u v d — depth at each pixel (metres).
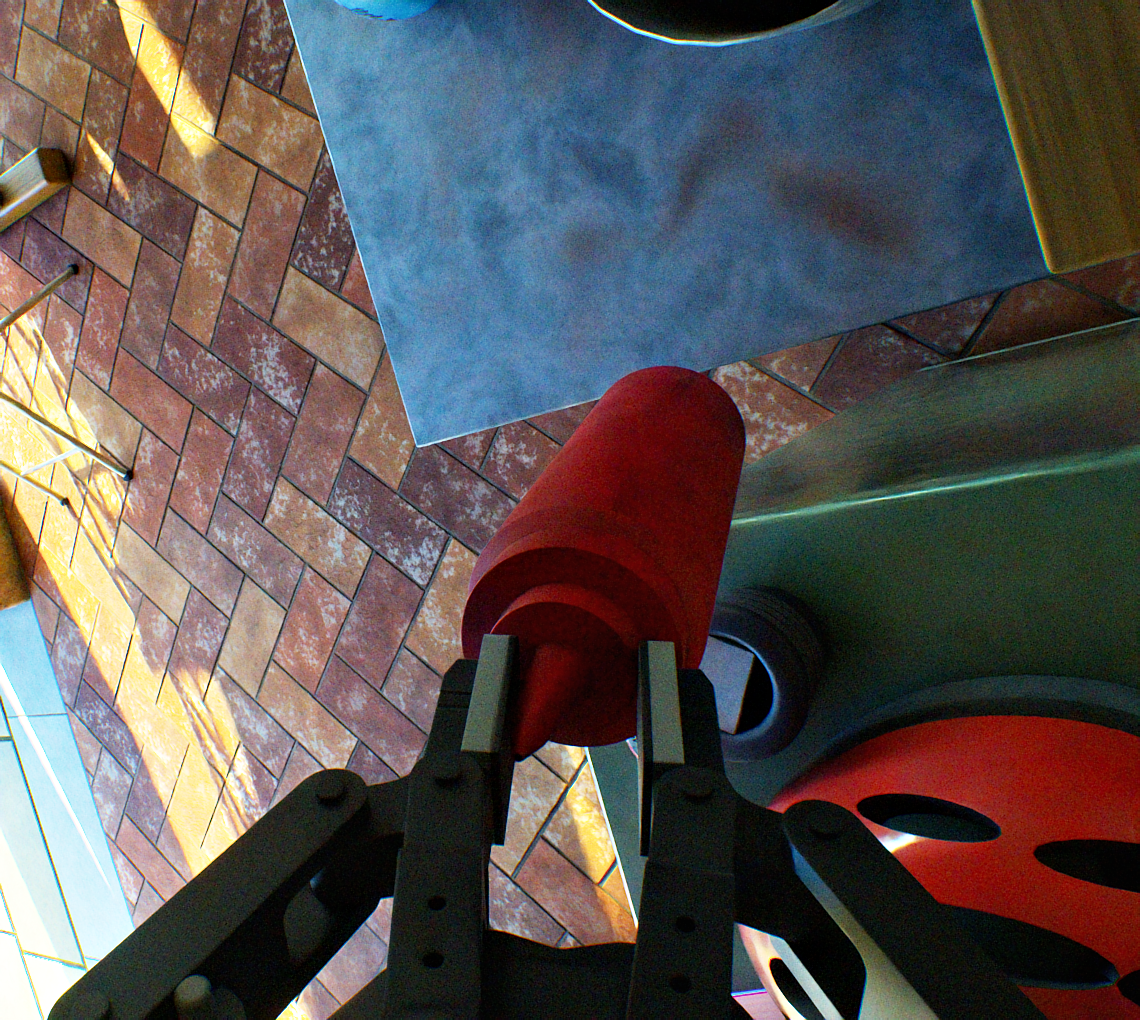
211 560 2.316
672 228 0.586
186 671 2.467
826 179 0.528
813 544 0.503
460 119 0.657
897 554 0.479
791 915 0.151
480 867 0.142
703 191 0.570
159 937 0.141
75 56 2.244
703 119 0.561
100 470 2.512
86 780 2.873
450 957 0.129
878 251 0.520
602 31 0.586
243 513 2.215
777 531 0.513
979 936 0.491
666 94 0.571
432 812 0.159
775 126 0.538
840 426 0.935
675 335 0.598
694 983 0.122
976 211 0.489
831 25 0.511
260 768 2.368
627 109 0.587
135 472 2.425
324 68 0.717
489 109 0.643
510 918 1.979
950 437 0.688
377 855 0.163
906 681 0.489
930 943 0.130
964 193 0.490
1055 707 0.422
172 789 2.614
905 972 0.127
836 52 0.512
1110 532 0.423
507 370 0.676
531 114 0.626
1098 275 1.179
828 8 0.421
